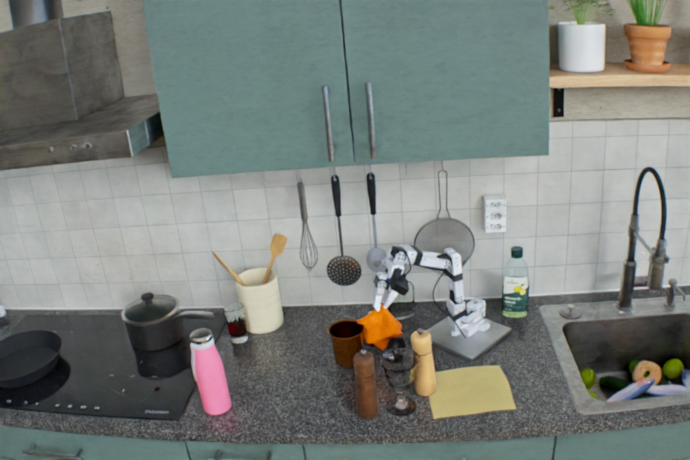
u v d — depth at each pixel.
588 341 1.682
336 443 1.353
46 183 1.849
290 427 1.382
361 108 1.320
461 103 1.293
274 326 1.789
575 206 1.707
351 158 1.367
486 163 1.687
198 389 1.549
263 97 1.331
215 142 1.383
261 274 1.840
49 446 1.504
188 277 1.928
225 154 1.392
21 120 1.459
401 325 1.608
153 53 1.314
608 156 1.639
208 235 1.862
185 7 1.267
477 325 1.656
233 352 1.703
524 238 1.763
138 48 1.662
